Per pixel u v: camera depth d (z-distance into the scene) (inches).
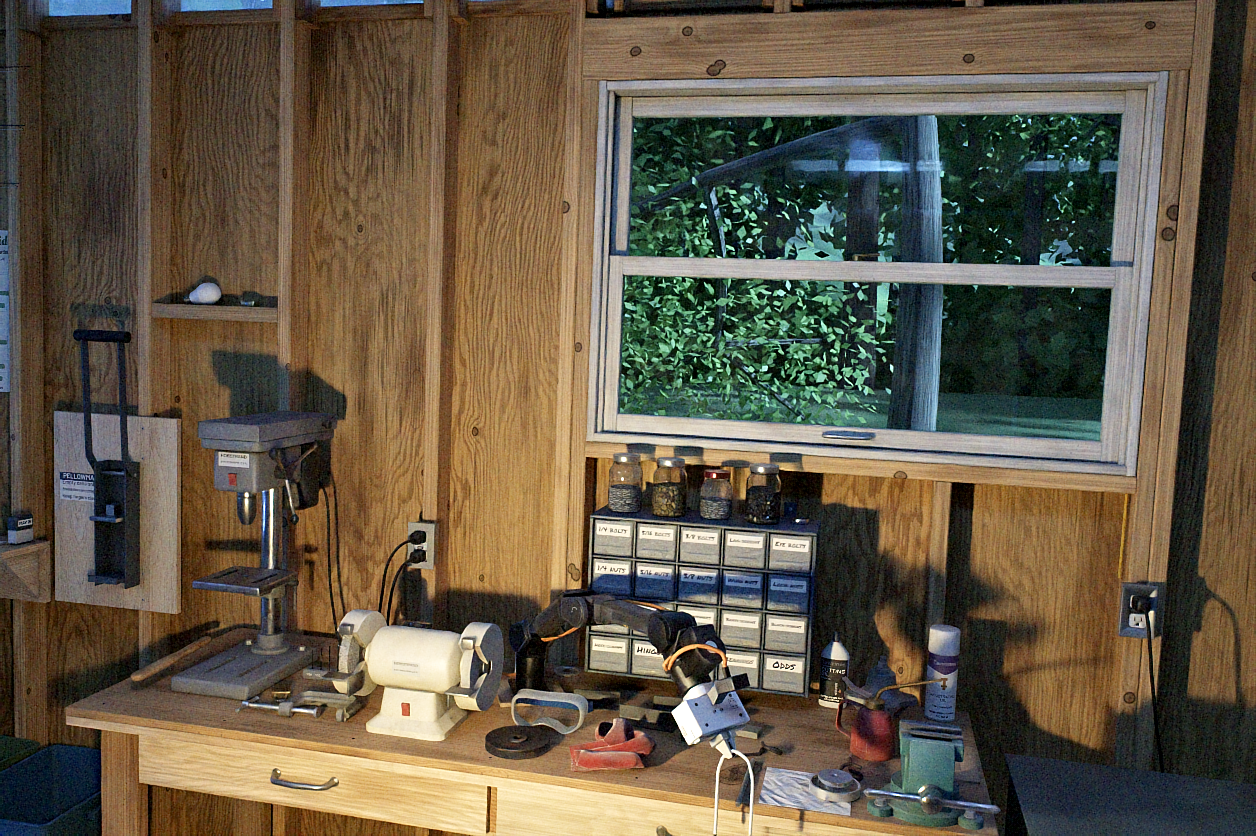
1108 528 92.92
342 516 110.34
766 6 93.62
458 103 103.56
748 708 91.99
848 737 86.24
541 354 103.89
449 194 102.69
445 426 105.06
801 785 76.68
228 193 110.56
